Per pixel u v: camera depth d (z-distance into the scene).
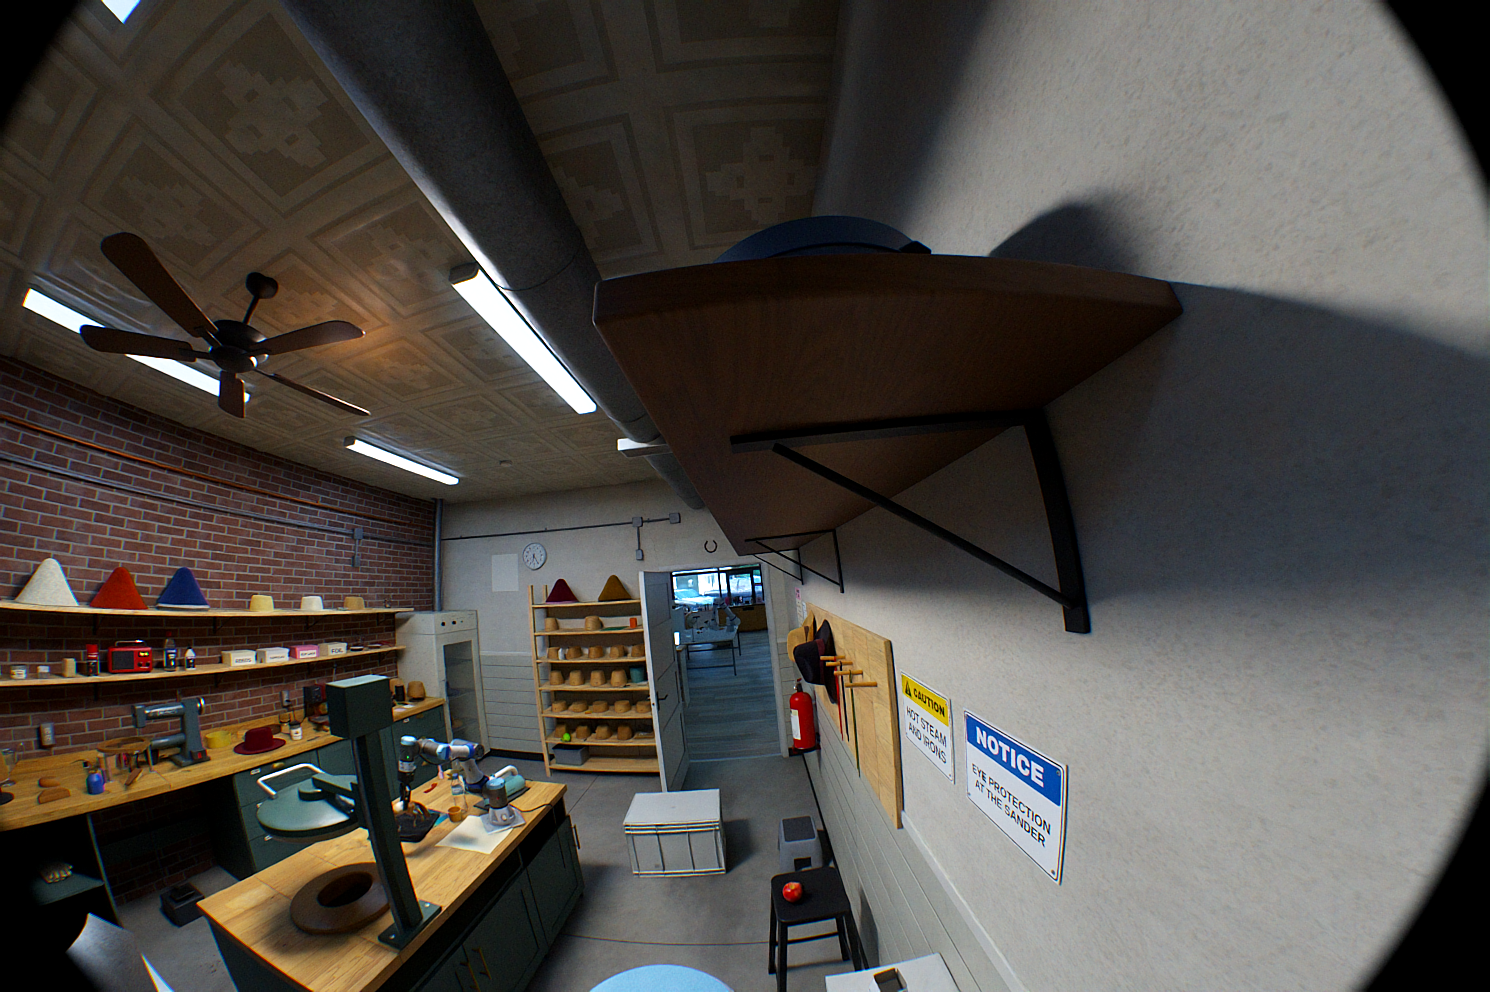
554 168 0.840
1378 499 0.061
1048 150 0.244
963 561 0.550
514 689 3.672
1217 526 0.167
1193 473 0.186
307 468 2.395
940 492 0.611
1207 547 0.175
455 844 1.110
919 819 0.687
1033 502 0.382
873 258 0.180
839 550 1.387
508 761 3.397
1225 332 0.144
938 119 0.385
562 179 0.878
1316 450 0.096
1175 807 0.161
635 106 0.712
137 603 0.841
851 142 0.679
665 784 2.549
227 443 1.665
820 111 0.760
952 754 0.564
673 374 0.237
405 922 0.616
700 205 1.049
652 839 1.866
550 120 0.701
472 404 2.047
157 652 0.978
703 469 0.454
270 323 0.994
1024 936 0.281
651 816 1.968
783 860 1.797
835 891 1.033
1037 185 0.275
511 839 1.220
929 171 0.450
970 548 0.331
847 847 1.426
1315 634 0.091
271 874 0.580
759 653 8.782
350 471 2.683
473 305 1.214
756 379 0.255
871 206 0.675
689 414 0.299
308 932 0.441
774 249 0.369
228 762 1.015
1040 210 0.283
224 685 1.370
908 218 0.548
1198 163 0.122
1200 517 0.181
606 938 1.270
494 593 3.936
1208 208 0.129
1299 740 0.085
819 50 0.604
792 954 1.150
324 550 2.494
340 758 1.749
